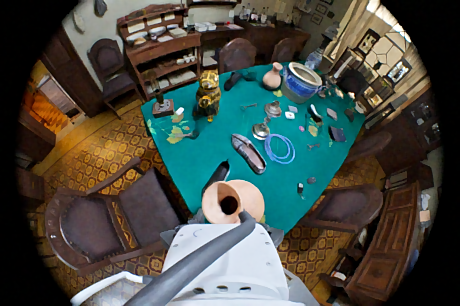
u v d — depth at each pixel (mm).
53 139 1146
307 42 2346
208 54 2015
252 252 88
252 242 103
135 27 968
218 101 653
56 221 248
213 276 52
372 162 1845
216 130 725
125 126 1477
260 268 70
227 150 685
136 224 698
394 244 549
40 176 867
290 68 761
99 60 954
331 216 634
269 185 637
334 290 852
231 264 74
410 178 971
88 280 649
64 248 221
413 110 1073
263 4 1485
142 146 1403
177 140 671
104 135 1381
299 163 711
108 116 1505
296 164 706
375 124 1789
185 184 586
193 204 554
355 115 1061
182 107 764
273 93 930
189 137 687
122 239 574
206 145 681
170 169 600
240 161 669
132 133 1450
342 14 1286
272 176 659
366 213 446
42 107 1375
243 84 924
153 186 813
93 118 1459
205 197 219
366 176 1678
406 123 1126
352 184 1569
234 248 94
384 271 451
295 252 1138
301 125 835
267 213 581
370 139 921
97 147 1301
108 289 685
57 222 251
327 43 1771
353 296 552
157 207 764
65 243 238
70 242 263
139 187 793
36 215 681
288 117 835
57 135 1233
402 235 533
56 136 1222
